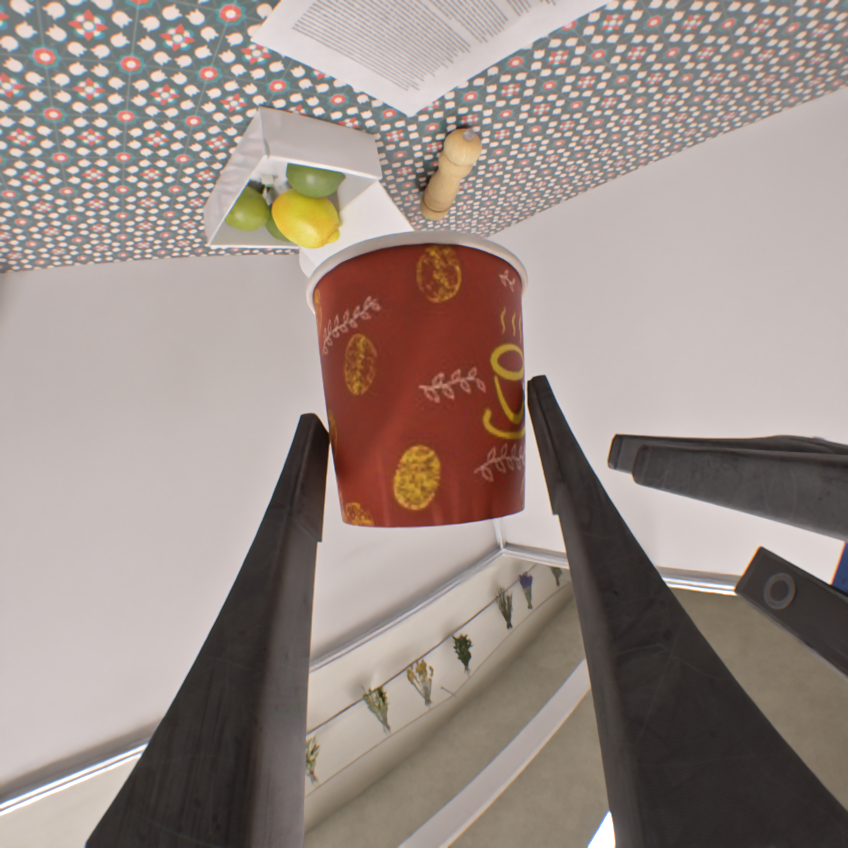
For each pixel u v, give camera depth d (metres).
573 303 0.784
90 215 0.399
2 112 0.201
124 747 0.431
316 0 0.220
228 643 0.055
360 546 0.787
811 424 0.466
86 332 0.513
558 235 0.777
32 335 0.457
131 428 0.548
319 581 0.719
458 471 0.076
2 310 0.428
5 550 0.396
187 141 0.342
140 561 0.525
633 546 0.054
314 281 0.092
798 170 0.412
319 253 0.572
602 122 0.456
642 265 0.655
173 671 0.519
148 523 0.544
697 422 0.623
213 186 0.444
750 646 1.665
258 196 0.454
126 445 0.540
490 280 0.085
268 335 0.718
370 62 0.303
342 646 0.718
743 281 0.522
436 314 0.079
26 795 0.310
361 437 0.080
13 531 0.408
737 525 0.577
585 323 0.772
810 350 0.455
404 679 1.729
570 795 1.223
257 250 0.697
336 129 0.387
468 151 0.436
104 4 0.163
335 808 1.343
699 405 0.616
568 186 0.674
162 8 0.185
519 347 0.091
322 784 1.252
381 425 0.078
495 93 0.379
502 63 0.329
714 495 0.088
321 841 1.174
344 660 1.542
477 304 0.082
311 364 0.769
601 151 0.542
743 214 0.497
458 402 0.077
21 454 0.432
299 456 0.085
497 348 0.083
